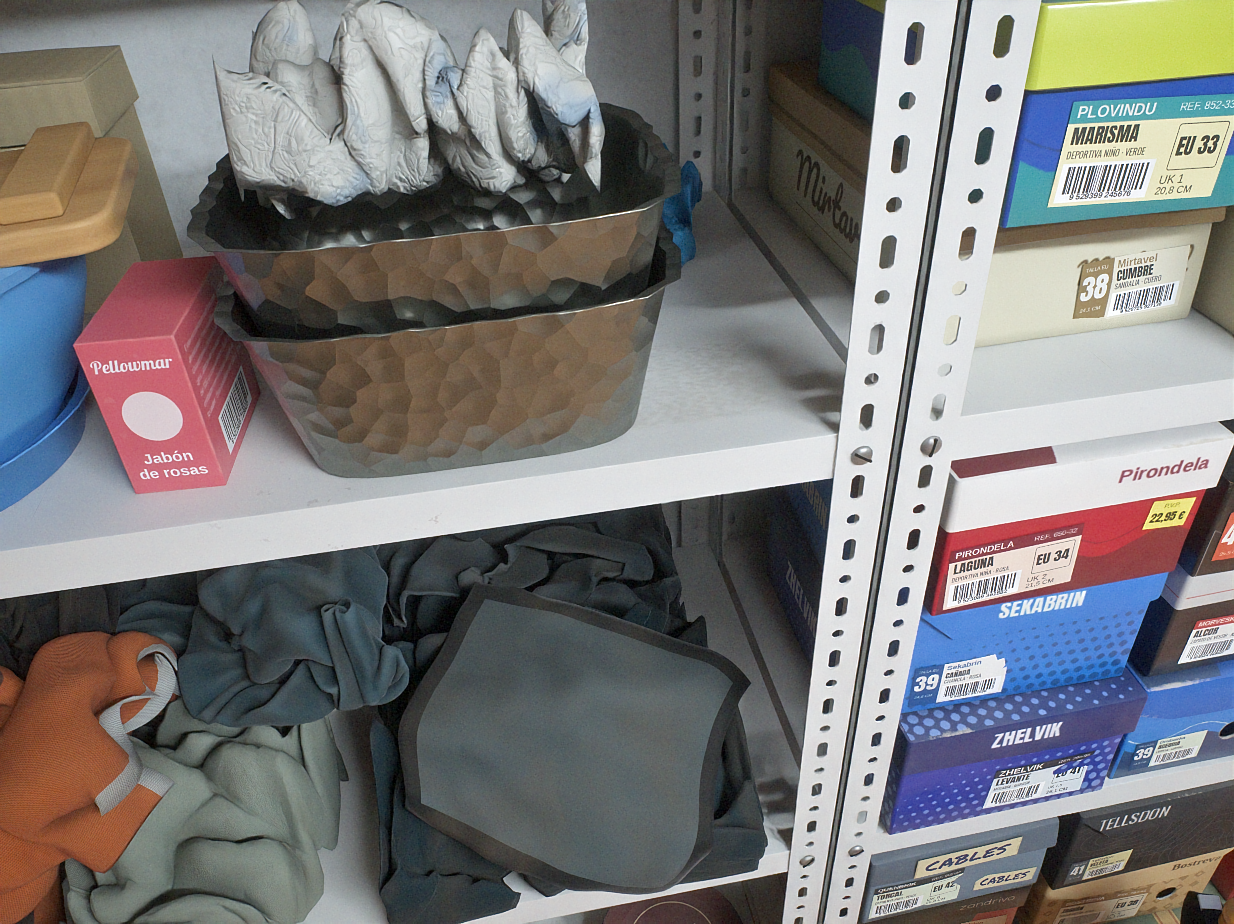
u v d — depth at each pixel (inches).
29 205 17.67
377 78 17.96
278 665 28.41
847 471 22.12
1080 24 17.15
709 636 39.16
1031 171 18.87
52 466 21.25
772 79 31.03
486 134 18.56
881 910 35.62
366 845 32.03
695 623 32.42
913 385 21.02
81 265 20.75
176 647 32.22
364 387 18.96
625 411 21.22
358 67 17.67
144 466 20.34
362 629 27.92
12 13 27.61
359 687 28.71
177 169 30.97
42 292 18.99
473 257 17.66
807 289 27.48
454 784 28.40
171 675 29.74
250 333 19.89
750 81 32.17
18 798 24.40
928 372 20.89
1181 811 35.21
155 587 34.71
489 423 20.19
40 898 26.74
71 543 19.54
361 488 20.60
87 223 17.92
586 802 28.42
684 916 43.29
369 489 20.56
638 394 21.31
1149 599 27.91
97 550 19.76
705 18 30.74
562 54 19.00
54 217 17.97
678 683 29.98
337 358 18.35
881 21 23.85
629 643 31.09
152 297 20.13
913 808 30.85
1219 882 41.46
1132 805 34.43
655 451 21.27
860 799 30.12
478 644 30.88
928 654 27.92
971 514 23.84
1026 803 32.02
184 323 19.32
